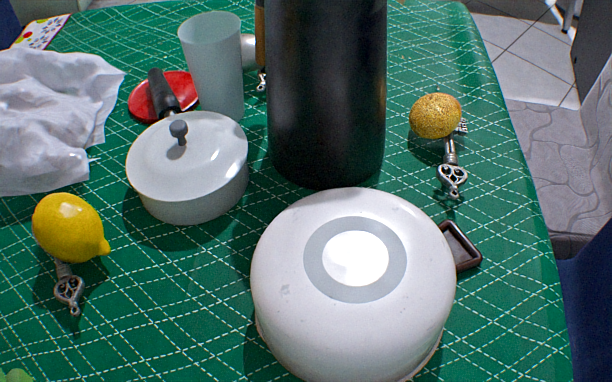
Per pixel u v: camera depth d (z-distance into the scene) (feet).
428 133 2.019
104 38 2.875
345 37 1.483
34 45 2.939
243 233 1.851
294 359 1.346
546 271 1.651
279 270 1.385
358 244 1.436
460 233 1.769
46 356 1.487
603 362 2.215
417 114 2.047
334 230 1.471
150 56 2.682
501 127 2.189
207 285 1.703
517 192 1.906
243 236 1.842
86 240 1.587
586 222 3.118
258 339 1.558
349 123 1.735
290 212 1.528
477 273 1.704
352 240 1.446
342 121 1.720
